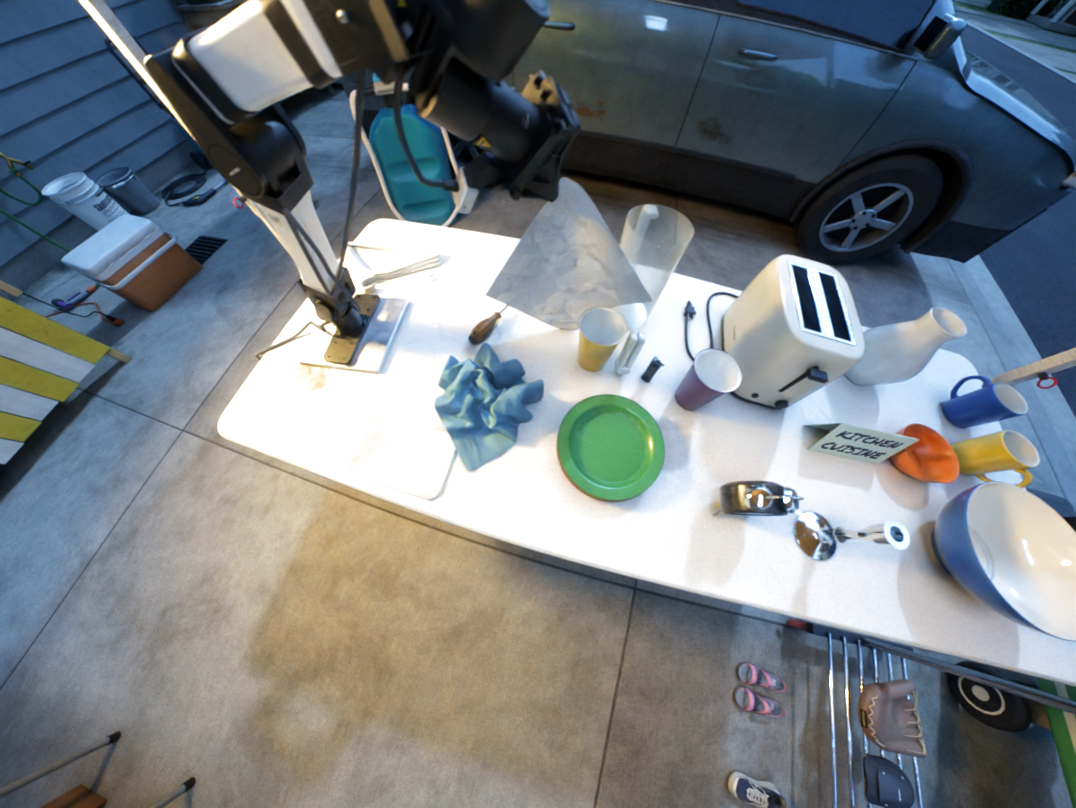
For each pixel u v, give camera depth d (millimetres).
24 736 826
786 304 468
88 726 850
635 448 539
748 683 939
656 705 935
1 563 1050
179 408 1377
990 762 833
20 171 1611
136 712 876
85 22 1655
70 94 1696
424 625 1033
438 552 1141
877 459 536
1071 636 342
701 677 968
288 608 1037
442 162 1614
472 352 642
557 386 610
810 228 1707
